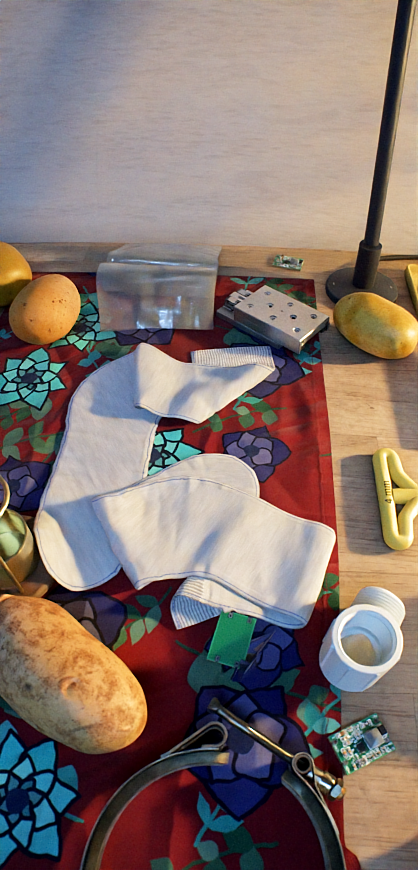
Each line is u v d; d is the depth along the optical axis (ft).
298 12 1.537
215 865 0.842
